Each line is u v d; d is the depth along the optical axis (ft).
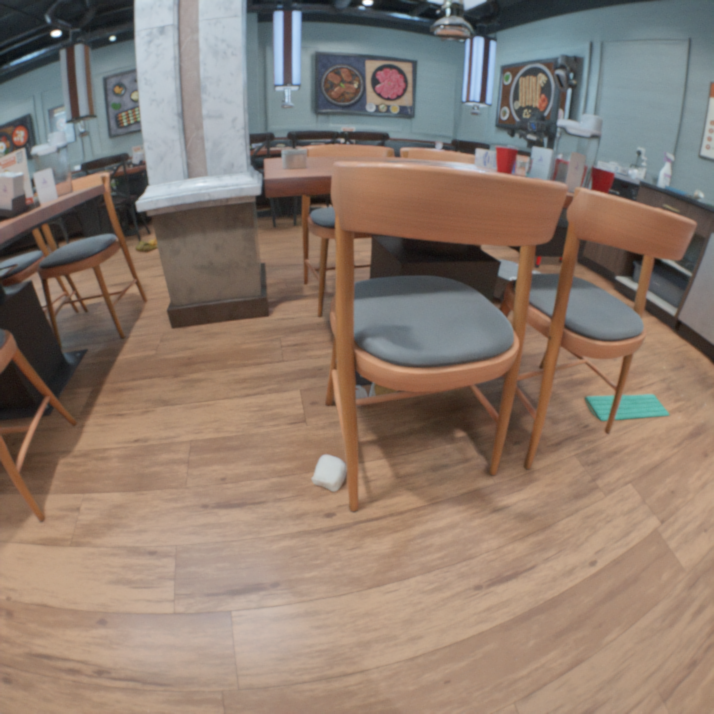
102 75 10.103
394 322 2.311
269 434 3.398
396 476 3.015
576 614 1.817
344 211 1.699
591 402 3.750
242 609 1.976
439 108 15.053
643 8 4.329
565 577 2.088
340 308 2.032
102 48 9.299
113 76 10.193
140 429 3.330
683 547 2.029
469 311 2.480
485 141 13.910
